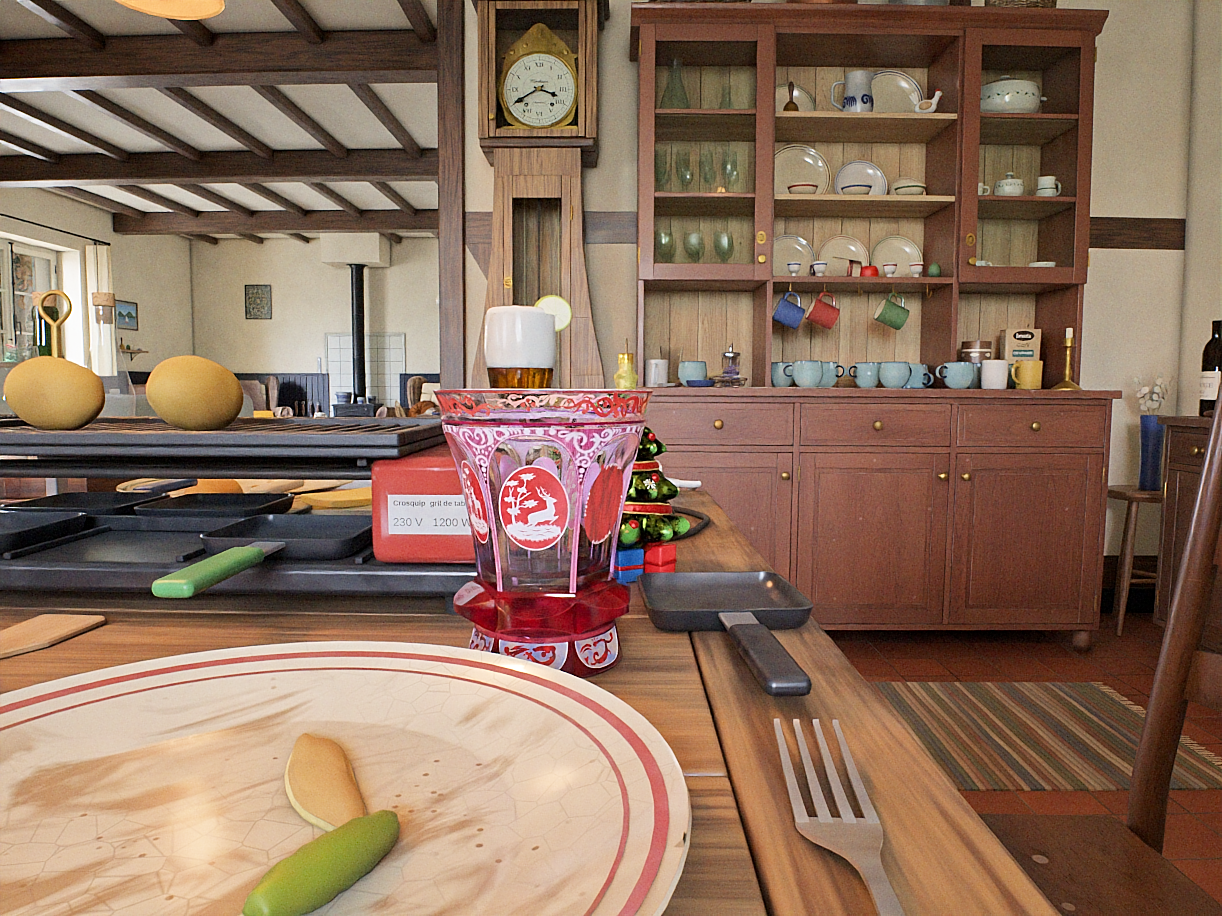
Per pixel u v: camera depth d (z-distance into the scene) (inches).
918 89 116.03
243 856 8.21
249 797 9.41
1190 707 86.43
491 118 107.66
